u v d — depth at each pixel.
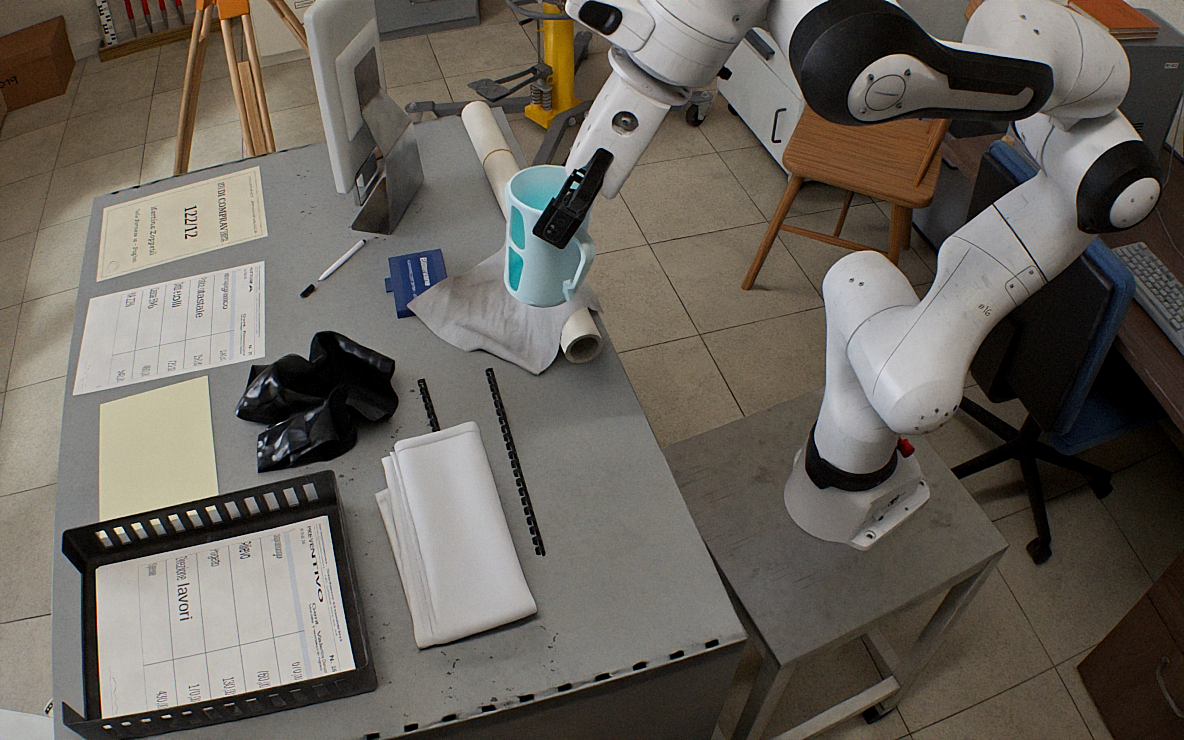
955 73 0.611
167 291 1.318
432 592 0.941
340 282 1.325
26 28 3.487
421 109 3.075
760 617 1.169
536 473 1.095
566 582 0.996
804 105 2.628
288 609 0.959
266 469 1.094
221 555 1.003
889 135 2.380
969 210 1.688
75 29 3.645
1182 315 1.468
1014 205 0.921
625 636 0.951
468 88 3.368
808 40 0.595
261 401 1.109
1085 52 0.702
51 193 3.005
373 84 1.298
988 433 2.248
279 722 0.877
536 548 1.016
